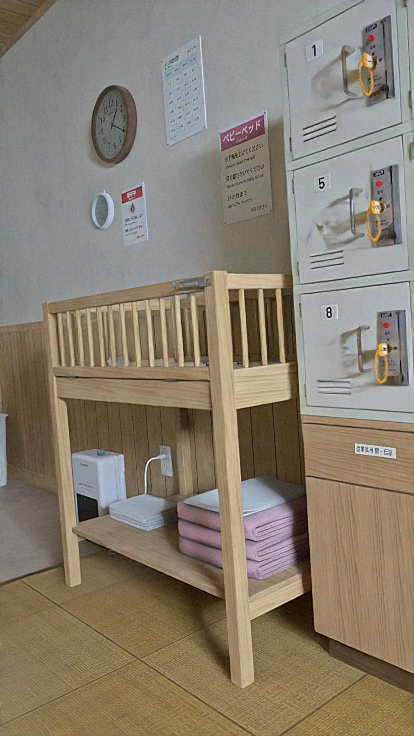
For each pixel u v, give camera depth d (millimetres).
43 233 3094
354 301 1275
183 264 2245
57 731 1259
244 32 1905
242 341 1385
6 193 3398
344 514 1347
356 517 1322
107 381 1705
